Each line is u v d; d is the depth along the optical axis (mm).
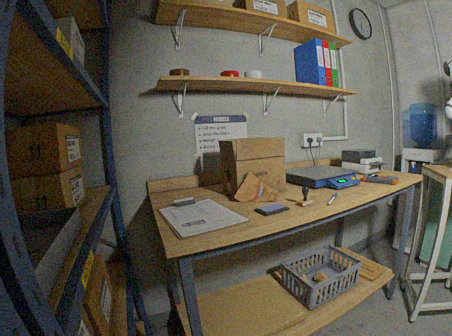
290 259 1296
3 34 103
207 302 1149
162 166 1120
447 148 1529
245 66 1233
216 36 1141
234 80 983
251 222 664
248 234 612
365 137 1741
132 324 627
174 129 1122
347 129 1605
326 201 800
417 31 1541
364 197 815
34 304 126
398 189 939
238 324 973
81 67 416
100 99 718
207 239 567
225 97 1209
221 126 1216
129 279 892
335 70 1239
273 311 1045
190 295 599
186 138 1153
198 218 709
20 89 430
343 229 1650
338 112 1571
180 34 1007
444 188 829
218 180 1229
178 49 1067
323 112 1503
